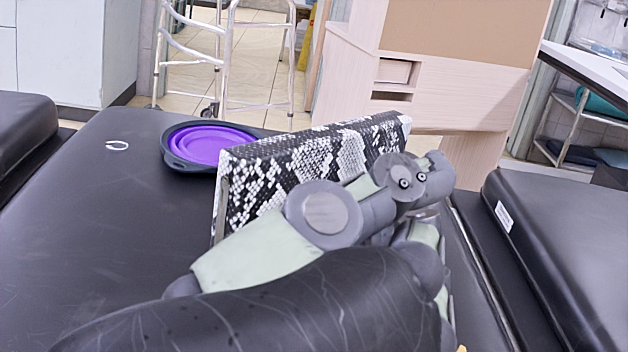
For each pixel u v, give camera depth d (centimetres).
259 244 11.8
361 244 18.2
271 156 29.2
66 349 9.1
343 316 10.9
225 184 28.6
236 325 10.0
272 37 497.2
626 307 39.4
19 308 27.7
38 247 33.2
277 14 630.5
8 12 208.8
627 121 272.4
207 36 455.5
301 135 32.5
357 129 35.4
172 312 10.0
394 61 175.3
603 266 45.0
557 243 47.5
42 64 222.3
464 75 185.3
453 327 14.5
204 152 49.9
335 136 33.5
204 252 36.8
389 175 14.9
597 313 38.1
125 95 270.0
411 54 171.3
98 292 30.8
